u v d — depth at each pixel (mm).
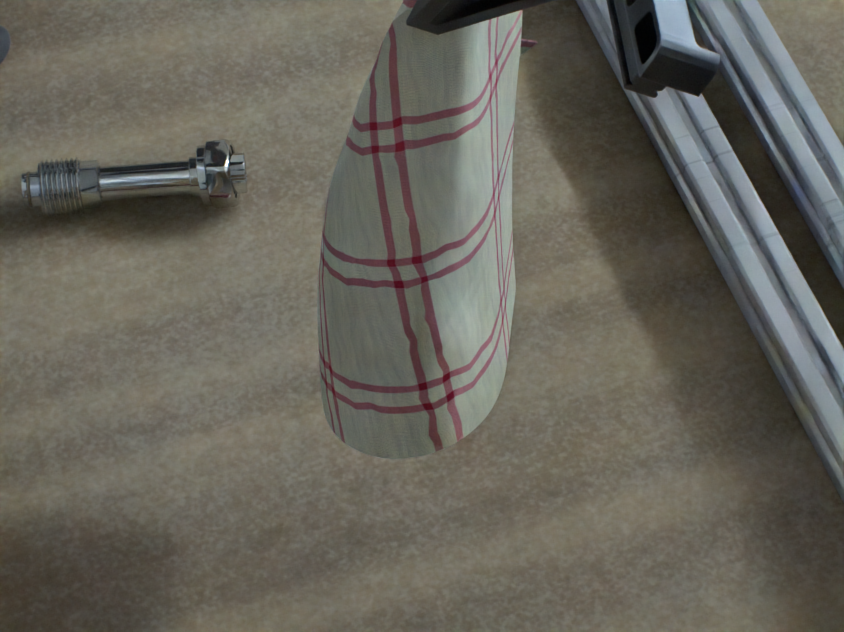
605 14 927
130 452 840
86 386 855
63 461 838
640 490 833
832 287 881
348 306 730
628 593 811
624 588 812
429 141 685
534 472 837
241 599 808
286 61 939
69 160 911
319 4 956
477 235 718
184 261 885
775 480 836
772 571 816
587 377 859
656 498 831
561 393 855
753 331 867
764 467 839
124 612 805
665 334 869
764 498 832
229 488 832
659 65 549
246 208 899
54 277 881
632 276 883
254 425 846
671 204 902
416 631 802
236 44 944
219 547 819
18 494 830
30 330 868
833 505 830
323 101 928
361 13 953
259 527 824
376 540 821
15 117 922
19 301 875
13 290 878
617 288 880
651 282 882
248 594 809
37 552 818
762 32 922
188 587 811
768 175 910
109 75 934
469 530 824
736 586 813
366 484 833
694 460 840
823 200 877
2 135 917
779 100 903
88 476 834
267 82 933
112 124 921
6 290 878
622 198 903
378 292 719
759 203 876
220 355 863
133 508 827
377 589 811
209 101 928
